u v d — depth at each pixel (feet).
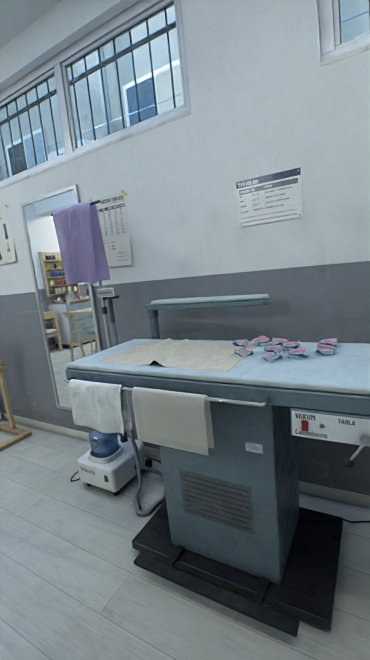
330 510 5.096
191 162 5.298
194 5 4.728
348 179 4.264
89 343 7.373
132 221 6.125
